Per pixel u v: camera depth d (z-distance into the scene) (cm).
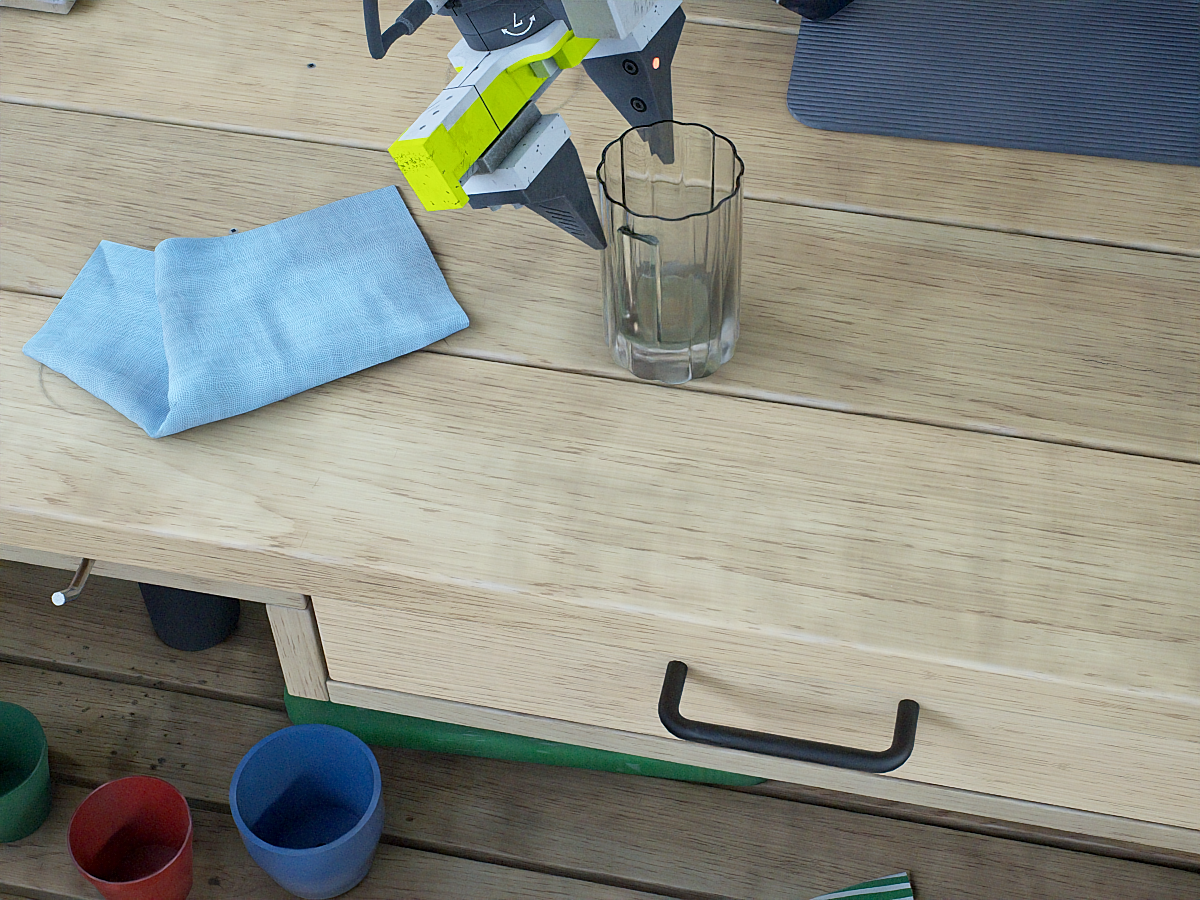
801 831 160.9
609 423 97.3
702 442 96.4
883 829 160.8
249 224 106.5
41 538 96.6
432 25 116.1
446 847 161.5
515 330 101.3
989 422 96.7
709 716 103.6
